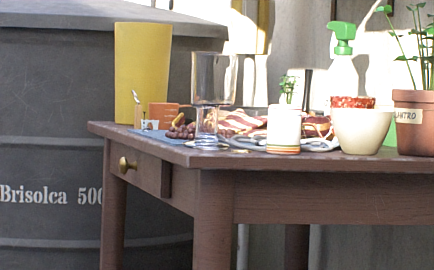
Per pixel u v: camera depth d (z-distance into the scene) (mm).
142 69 2563
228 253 1833
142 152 2206
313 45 2938
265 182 1848
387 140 2162
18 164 2889
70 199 2908
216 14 3860
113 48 2899
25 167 2889
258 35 2950
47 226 2906
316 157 1824
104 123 2628
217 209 1824
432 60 1927
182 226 3117
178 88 3032
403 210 1909
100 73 2894
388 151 2023
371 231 2545
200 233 1824
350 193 1885
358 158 1842
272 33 2980
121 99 2588
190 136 2027
